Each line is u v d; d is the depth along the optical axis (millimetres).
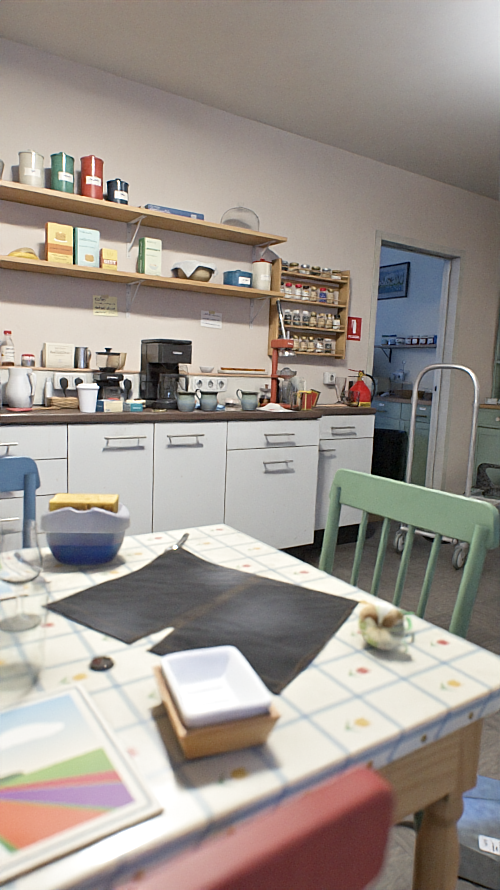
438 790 670
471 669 700
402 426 5231
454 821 723
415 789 645
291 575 999
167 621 791
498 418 4548
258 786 489
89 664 671
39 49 2632
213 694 586
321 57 2606
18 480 1211
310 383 3780
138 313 3065
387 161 3841
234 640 745
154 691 626
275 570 1021
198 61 2682
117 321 3008
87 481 2432
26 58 2611
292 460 2986
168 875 228
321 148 3578
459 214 4362
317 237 3652
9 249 2678
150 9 2305
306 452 3078
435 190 4184
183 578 957
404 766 628
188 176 3118
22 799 458
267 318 3525
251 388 3361
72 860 409
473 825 1408
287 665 683
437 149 3605
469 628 2526
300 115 3204
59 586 909
